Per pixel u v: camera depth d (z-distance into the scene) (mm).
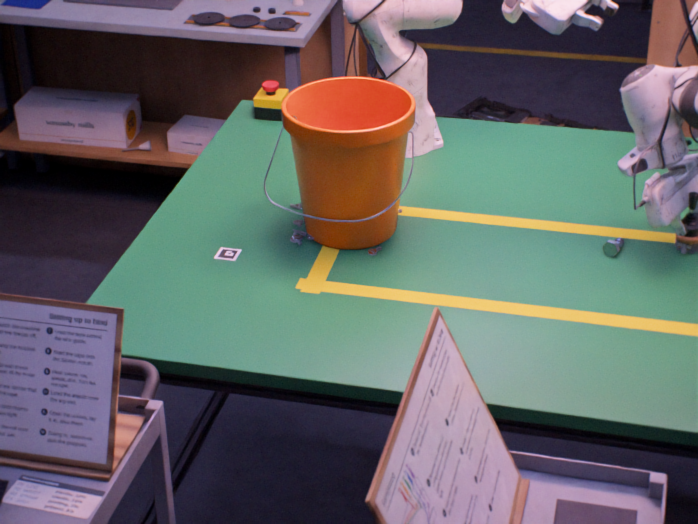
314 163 2640
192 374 2425
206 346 2459
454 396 1979
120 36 4598
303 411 3644
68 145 4496
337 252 2734
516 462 2163
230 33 3813
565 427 2280
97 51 4649
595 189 2939
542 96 5355
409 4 2927
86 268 4308
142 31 3879
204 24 3848
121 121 4421
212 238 2795
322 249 2746
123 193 4737
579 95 5354
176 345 2464
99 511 2072
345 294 2599
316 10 3945
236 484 3395
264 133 3218
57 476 2179
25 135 4526
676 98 2567
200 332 2498
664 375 2354
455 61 5679
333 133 2570
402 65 2992
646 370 2367
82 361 2165
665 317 2508
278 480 3404
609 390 2320
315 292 2607
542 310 2536
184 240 2790
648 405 2282
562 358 2403
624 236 2764
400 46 2988
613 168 3021
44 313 2173
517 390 2324
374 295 2593
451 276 2646
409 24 2956
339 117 2816
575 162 3051
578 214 2847
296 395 2408
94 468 2176
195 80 4609
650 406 2280
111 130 4446
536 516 2073
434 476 1840
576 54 5707
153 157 4408
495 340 2455
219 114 4650
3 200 4710
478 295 2585
